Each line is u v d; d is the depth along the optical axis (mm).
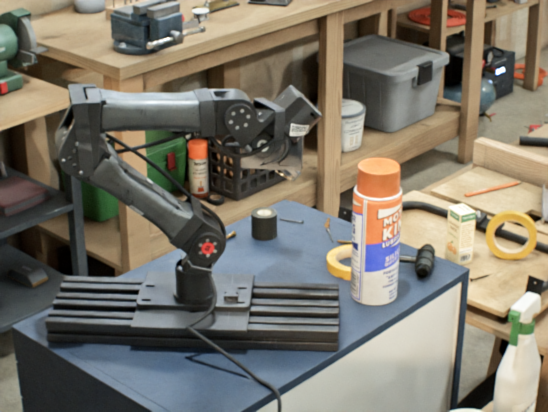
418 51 4756
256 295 1984
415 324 2072
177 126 1788
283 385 1799
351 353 1940
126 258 3577
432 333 2130
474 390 3223
